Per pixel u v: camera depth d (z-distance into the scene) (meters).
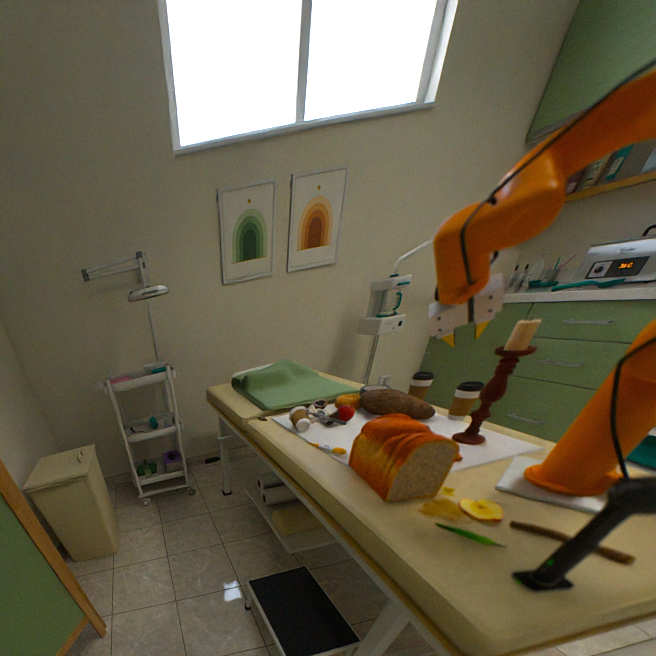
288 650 0.874
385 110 1.176
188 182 1.288
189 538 1.684
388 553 0.515
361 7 1.033
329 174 1.311
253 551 1.504
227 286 1.599
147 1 0.935
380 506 0.592
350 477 0.694
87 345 1.712
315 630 0.905
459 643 0.398
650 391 0.382
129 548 1.720
